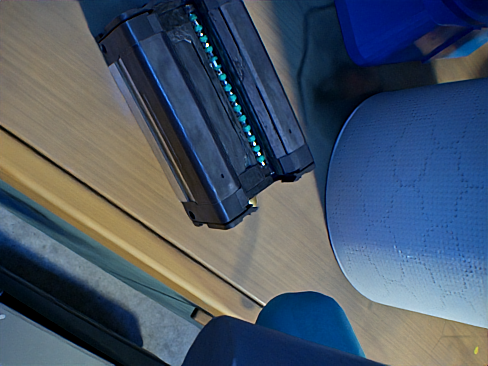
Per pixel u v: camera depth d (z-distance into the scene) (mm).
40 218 648
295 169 175
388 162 184
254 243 201
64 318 870
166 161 171
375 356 247
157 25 143
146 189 176
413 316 258
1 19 144
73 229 537
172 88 149
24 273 1034
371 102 214
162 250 182
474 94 161
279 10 193
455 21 188
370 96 223
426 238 171
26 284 863
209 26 158
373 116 202
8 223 1005
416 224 173
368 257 203
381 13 191
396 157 181
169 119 152
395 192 180
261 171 182
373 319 242
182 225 184
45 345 814
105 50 160
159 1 169
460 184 154
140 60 144
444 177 160
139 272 594
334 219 213
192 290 191
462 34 203
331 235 218
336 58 210
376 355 247
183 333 1236
